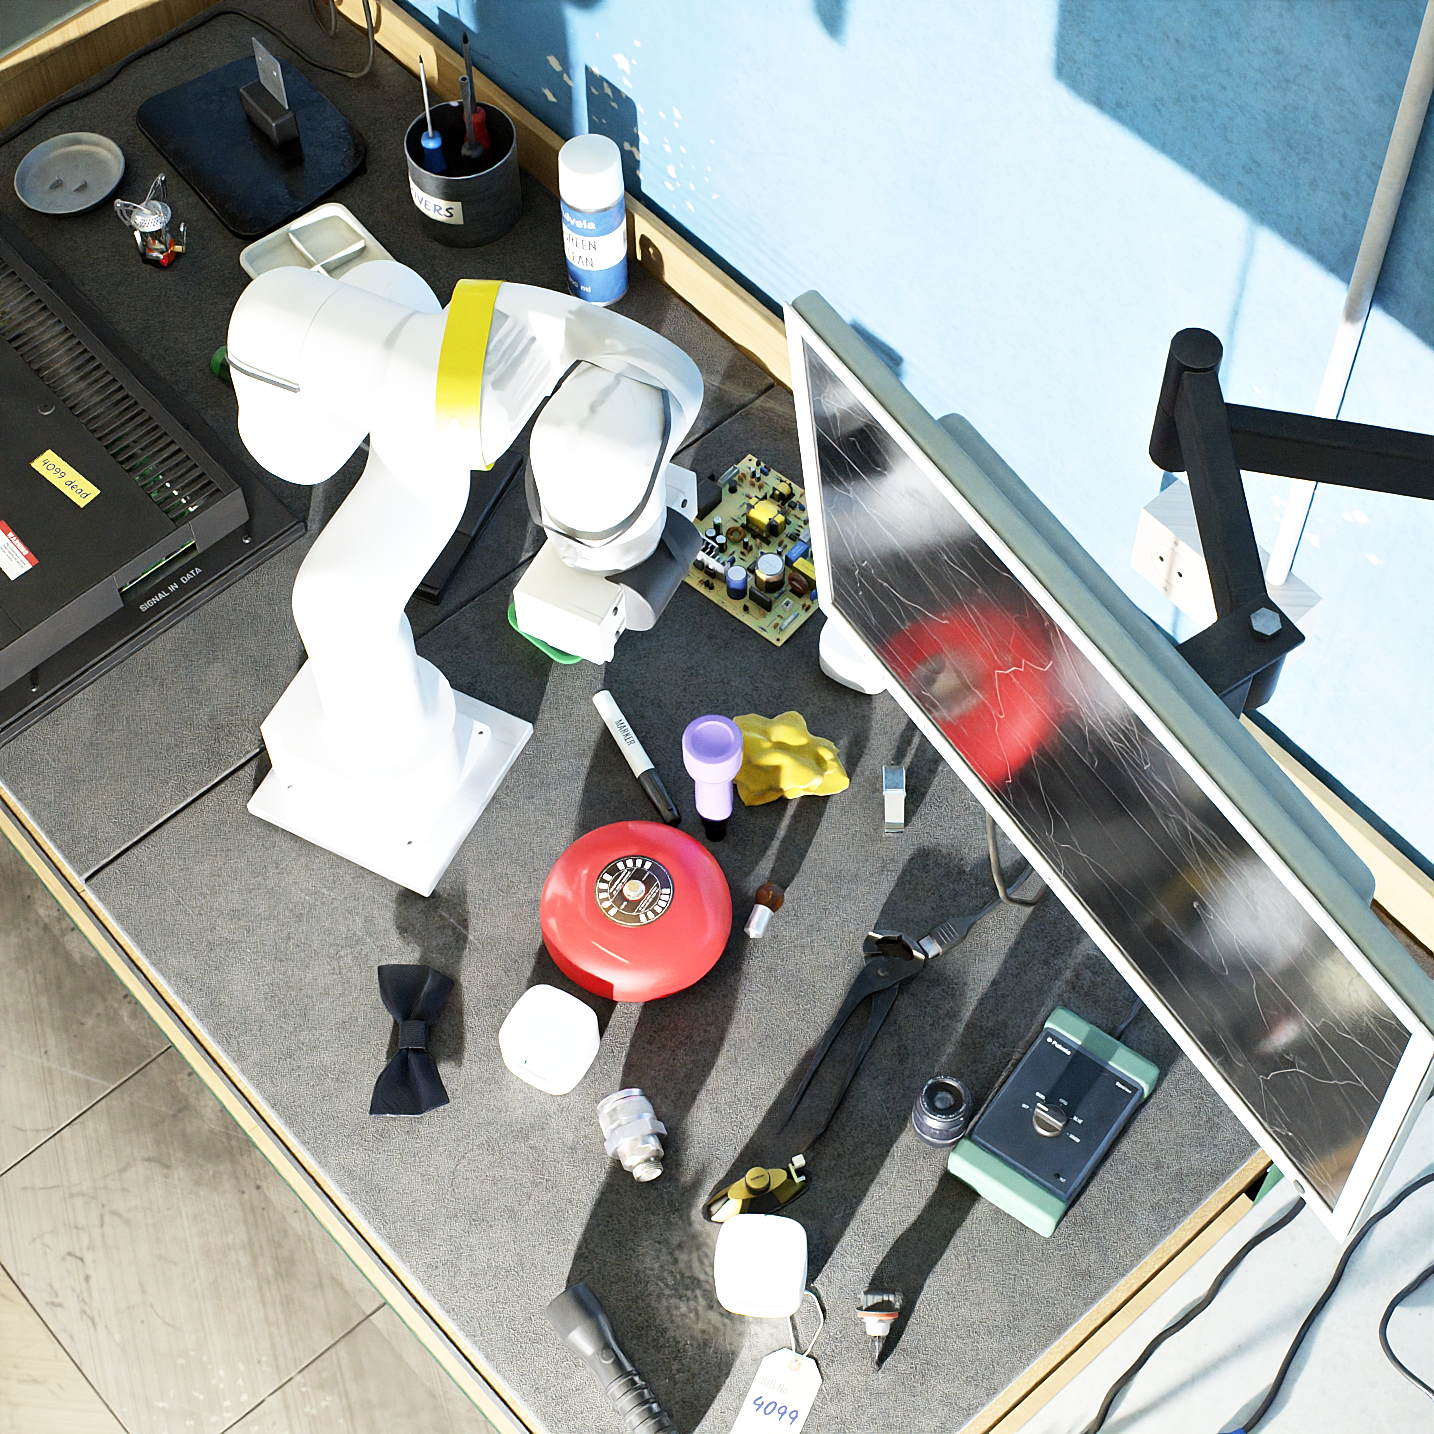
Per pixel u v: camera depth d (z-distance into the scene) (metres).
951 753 1.433
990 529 1.166
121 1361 2.519
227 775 1.968
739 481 2.112
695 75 2.019
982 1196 1.774
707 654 2.022
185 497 2.071
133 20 2.427
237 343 1.476
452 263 2.252
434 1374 2.515
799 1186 1.771
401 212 2.287
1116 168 1.647
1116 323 1.760
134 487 2.036
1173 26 1.507
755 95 1.963
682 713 1.993
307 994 1.862
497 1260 1.750
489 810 1.946
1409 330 1.506
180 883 1.913
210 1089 2.477
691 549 1.522
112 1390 2.502
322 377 1.457
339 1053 1.836
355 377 1.448
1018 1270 1.744
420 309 1.595
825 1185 1.780
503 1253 1.753
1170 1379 1.679
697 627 2.036
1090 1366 1.685
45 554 2.000
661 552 1.505
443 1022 1.850
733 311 2.168
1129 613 1.180
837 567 1.434
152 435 2.065
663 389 1.426
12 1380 2.507
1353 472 1.419
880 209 1.921
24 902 2.808
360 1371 2.517
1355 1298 1.708
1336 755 1.872
